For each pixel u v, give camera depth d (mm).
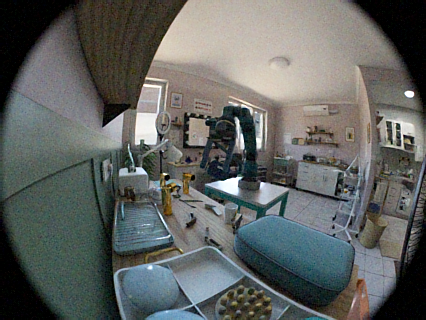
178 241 337
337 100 2253
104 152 462
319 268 136
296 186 3287
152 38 133
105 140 476
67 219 115
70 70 85
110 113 421
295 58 1401
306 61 1370
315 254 173
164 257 266
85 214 200
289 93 2836
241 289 148
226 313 114
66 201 125
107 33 83
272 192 741
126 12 60
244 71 2188
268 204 602
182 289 164
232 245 332
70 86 106
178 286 182
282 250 207
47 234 53
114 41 109
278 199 695
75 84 121
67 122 119
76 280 68
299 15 540
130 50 149
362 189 1278
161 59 1727
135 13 68
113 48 126
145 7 63
